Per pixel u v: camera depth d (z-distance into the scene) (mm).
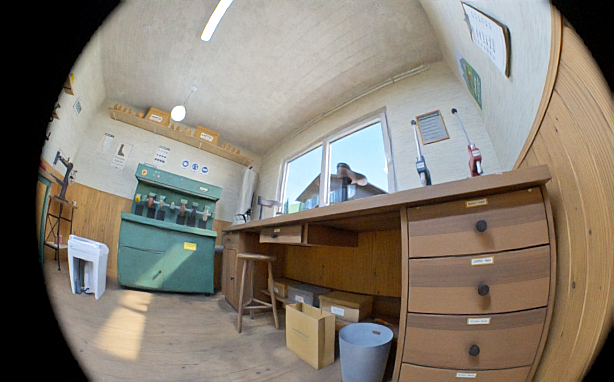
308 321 807
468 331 320
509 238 314
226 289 1514
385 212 622
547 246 223
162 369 290
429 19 678
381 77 1433
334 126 1819
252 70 1290
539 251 240
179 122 1755
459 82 951
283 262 1808
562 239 202
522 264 271
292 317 905
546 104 162
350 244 1168
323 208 735
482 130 831
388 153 1343
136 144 1215
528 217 281
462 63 669
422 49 1011
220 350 675
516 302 253
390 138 1381
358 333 775
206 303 1361
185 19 453
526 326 203
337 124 1794
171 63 830
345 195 943
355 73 1414
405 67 1259
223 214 2349
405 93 1291
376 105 1486
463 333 328
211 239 1747
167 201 1566
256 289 1492
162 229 1273
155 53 594
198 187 1751
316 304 1137
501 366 202
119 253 793
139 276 944
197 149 2045
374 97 1525
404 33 894
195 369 422
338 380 596
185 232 1497
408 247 516
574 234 145
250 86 1497
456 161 945
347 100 1734
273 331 1112
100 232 746
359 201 624
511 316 249
